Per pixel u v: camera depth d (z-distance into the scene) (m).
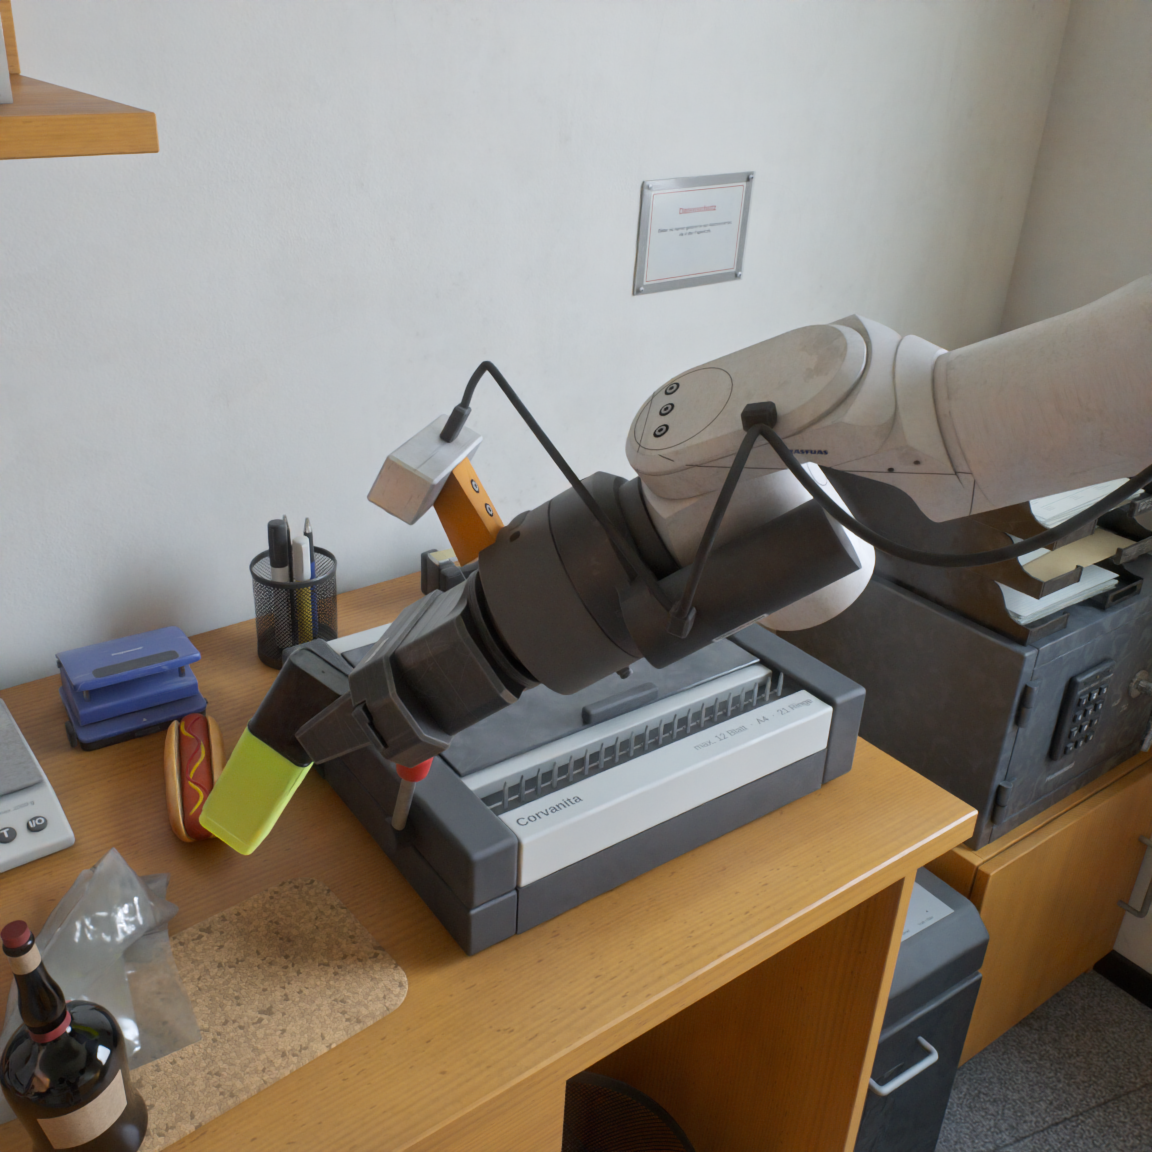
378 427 1.192
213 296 1.037
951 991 1.419
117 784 0.923
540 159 1.187
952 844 0.919
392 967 0.755
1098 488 1.443
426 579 1.204
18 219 0.921
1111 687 1.549
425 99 1.088
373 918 0.797
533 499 1.358
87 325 0.982
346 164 1.065
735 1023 1.232
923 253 1.617
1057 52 1.624
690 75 1.261
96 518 1.051
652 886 0.833
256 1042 0.699
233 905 0.805
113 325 0.995
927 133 1.526
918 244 1.603
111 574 1.080
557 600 0.503
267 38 0.982
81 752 0.960
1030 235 1.722
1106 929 1.806
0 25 0.651
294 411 1.128
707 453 0.458
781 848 0.875
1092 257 1.653
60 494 1.023
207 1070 0.681
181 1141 0.641
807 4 1.322
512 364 1.264
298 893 0.814
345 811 0.898
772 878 0.845
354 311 1.126
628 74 1.213
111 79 0.923
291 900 0.807
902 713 1.535
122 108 0.664
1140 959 1.841
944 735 1.486
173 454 1.071
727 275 1.404
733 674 0.939
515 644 0.513
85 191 0.942
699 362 1.437
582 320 1.300
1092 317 0.406
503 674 0.531
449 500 0.530
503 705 0.528
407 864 0.809
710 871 0.849
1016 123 1.629
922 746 1.520
